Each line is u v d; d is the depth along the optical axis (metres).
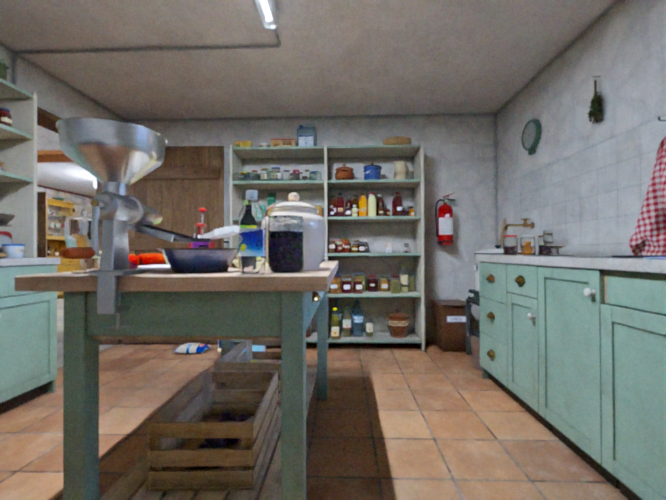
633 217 1.805
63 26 2.103
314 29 2.142
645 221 1.642
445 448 1.584
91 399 0.962
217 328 0.931
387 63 2.530
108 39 2.232
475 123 3.458
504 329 2.087
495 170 3.445
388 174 3.486
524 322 1.870
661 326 1.053
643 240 1.672
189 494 1.007
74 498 0.933
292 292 0.917
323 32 2.171
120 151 0.807
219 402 1.605
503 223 3.250
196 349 3.080
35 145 2.258
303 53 2.399
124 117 3.512
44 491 1.309
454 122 3.463
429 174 3.468
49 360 2.187
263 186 3.360
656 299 1.090
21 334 2.004
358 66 2.569
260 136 3.533
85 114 3.021
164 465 1.023
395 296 3.151
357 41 2.265
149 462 1.023
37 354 2.108
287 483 0.913
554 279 1.601
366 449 1.579
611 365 1.251
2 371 1.892
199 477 1.022
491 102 3.197
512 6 1.949
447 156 3.464
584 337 1.403
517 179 3.011
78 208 7.974
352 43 2.287
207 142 3.553
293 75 2.695
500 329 2.141
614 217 1.932
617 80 1.920
